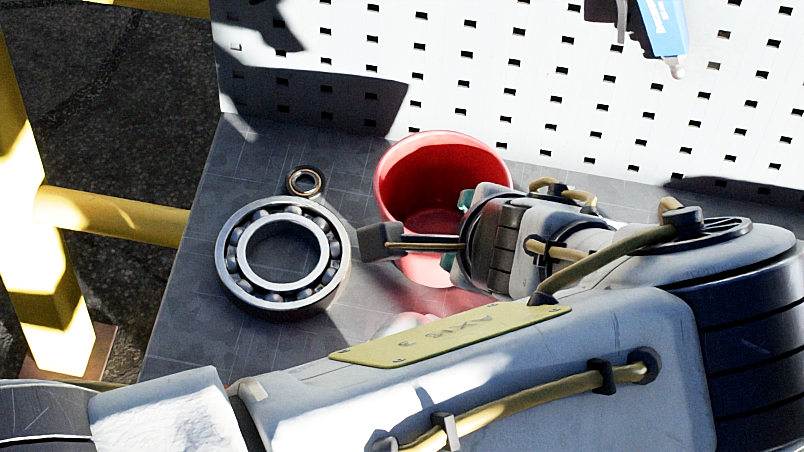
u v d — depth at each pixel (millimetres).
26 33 2415
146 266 2174
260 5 1142
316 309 1157
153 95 2349
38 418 420
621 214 1229
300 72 1205
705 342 507
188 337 1150
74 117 2320
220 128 1263
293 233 1204
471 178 1177
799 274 519
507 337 477
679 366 500
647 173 1235
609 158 1227
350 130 1262
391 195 1168
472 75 1167
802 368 518
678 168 1220
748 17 1049
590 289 527
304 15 1142
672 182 1239
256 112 1265
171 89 2357
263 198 1198
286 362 1142
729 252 515
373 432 443
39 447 414
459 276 963
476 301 1178
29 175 1680
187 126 2318
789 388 514
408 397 451
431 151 1164
